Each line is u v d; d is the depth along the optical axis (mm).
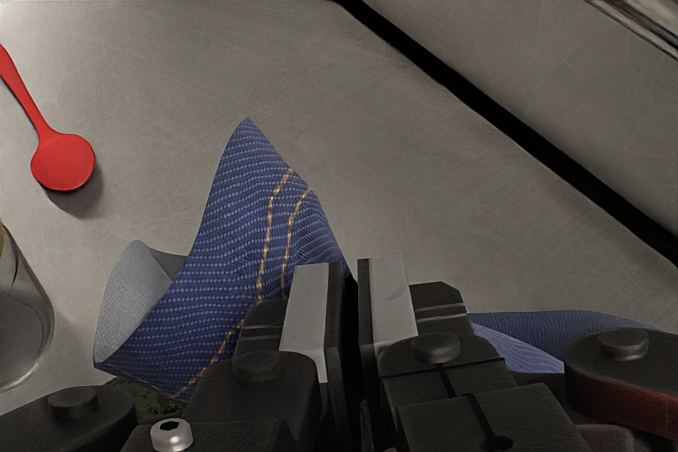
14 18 547
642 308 427
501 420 67
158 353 140
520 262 442
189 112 499
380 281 121
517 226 457
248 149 158
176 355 140
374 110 506
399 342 97
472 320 393
